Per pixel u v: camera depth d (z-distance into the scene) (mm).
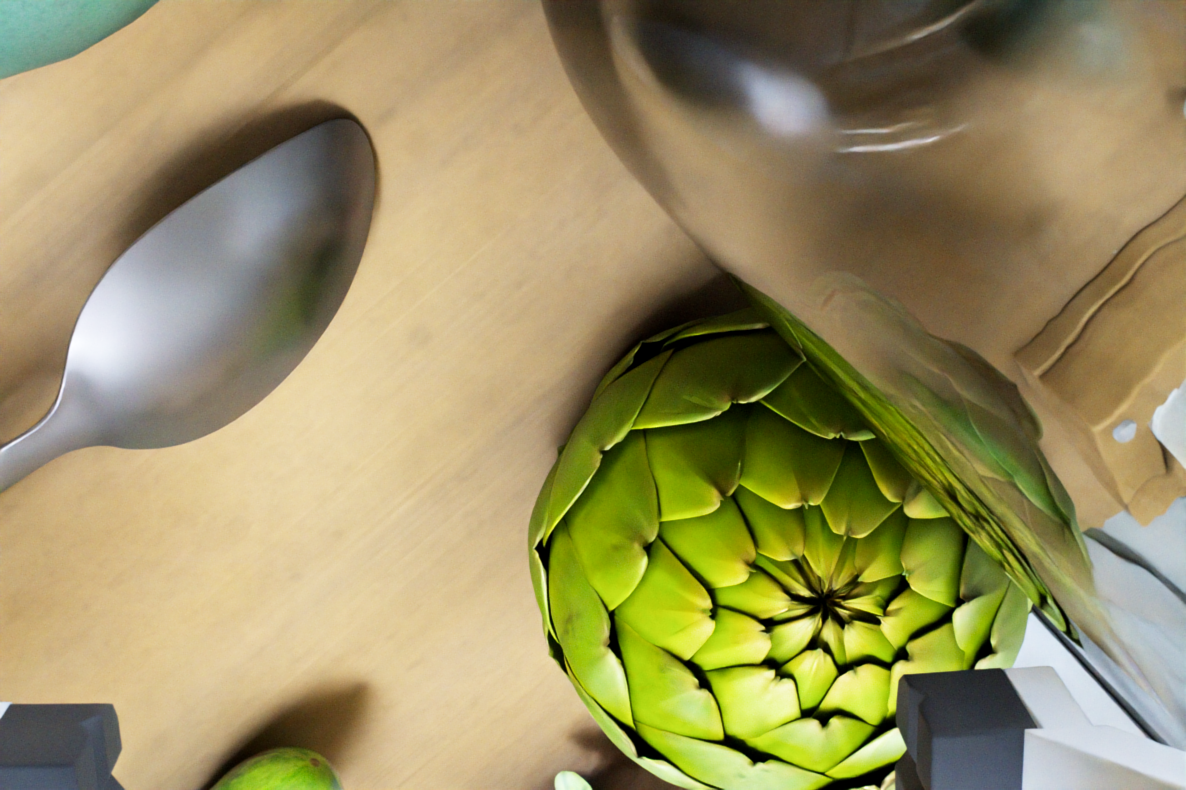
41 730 174
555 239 337
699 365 333
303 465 340
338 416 336
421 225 316
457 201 317
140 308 269
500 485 377
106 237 280
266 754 376
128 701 357
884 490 307
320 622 375
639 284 359
